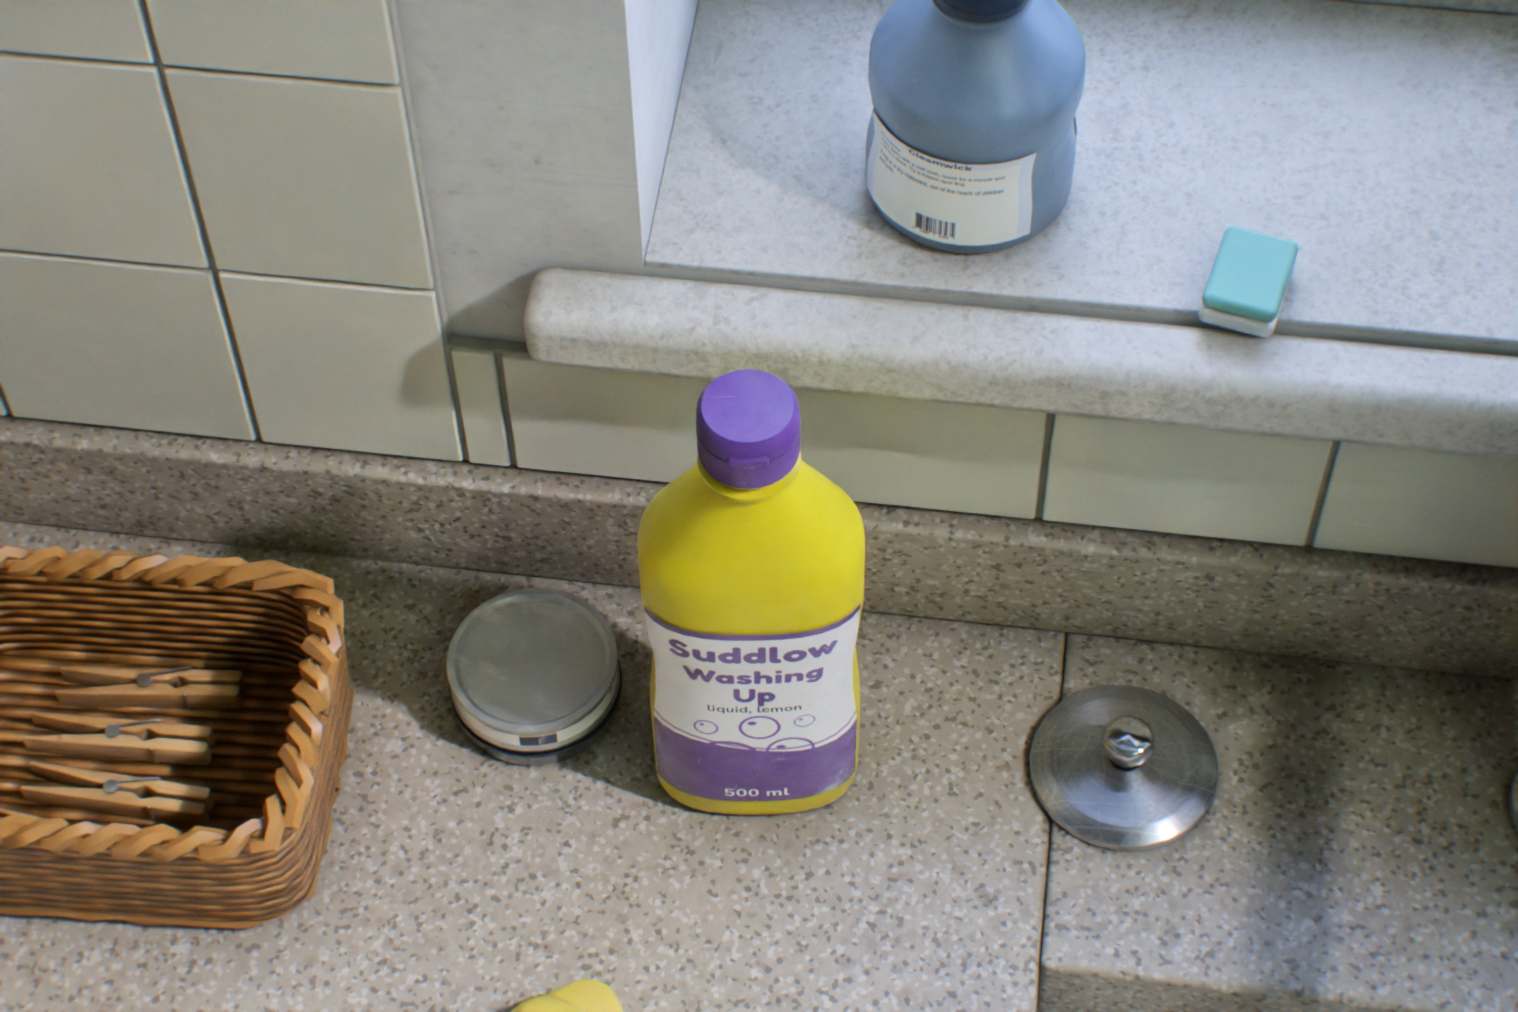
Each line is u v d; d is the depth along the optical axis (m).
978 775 1.027
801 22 1.009
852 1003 0.973
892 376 0.926
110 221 0.954
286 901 0.983
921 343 0.920
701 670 0.936
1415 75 0.985
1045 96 0.887
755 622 0.909
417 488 1.046
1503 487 0.963
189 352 1.010
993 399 0.928
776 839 1.013
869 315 0.928
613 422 1.007
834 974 0.980
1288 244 0.921
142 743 1.023
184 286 0.978
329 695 0.981
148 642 1.048
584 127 0.891
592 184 0.913
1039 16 0.892
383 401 1.017
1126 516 1.009
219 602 1.022
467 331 0.988
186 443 1.055
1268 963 0.978
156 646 1.049
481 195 0.926
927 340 0.921
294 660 1.044
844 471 1.011
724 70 0.995
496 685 1.028
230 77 0.885
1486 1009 0.965
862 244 0.943
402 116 0.888
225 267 0.966
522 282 0.960
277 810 0.947
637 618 1.073
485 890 1.003
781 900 0.998
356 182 0.918
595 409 1.002
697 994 0.976
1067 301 0.927
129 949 0.992
